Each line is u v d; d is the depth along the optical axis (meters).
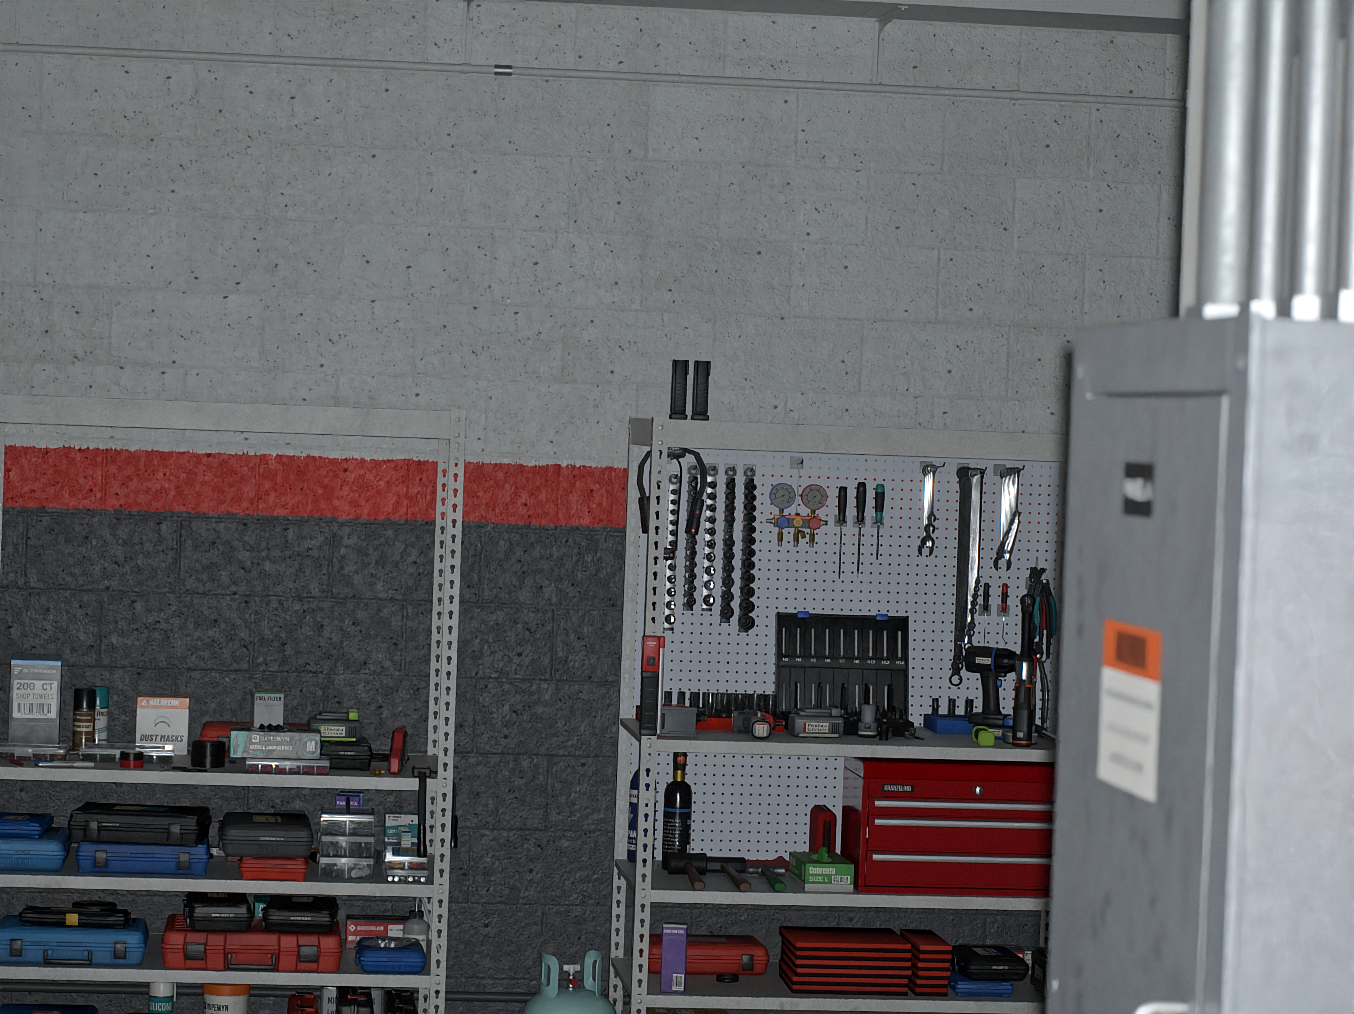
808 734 8.939
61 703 9.239
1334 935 2.283
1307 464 2.272
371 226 9.298
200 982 8.625
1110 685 2.601
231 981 8.634
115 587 9.247
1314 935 2.281
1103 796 2.612
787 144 9.417
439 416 8.655
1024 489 9.446
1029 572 9.453
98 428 9.231
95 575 9.240
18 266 9.197
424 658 9.344
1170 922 2.405
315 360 9.291
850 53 9.430
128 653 9.255
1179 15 9.110
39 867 8.626
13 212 9.191
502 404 9.349
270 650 9.297
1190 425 2.400
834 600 9.395
